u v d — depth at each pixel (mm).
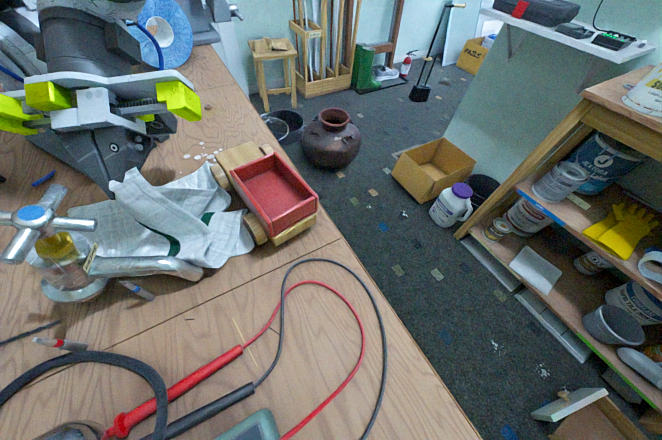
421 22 2568
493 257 1302
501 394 949
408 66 2482
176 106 197
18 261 143
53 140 378
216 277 269
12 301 244
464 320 1110
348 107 2163
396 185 1608
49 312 240
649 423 886
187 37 548
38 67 274
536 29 884
